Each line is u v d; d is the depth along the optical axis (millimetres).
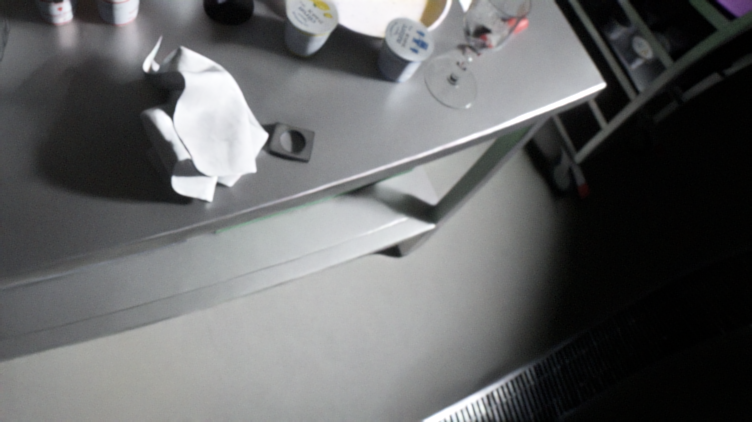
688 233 1454
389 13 828
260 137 722
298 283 1503
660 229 1469
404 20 748
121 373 1415
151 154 715
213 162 687
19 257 685
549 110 757
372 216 1321
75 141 755
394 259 1516
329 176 718
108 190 722
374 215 1322
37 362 1434
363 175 717
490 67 786
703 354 1278
